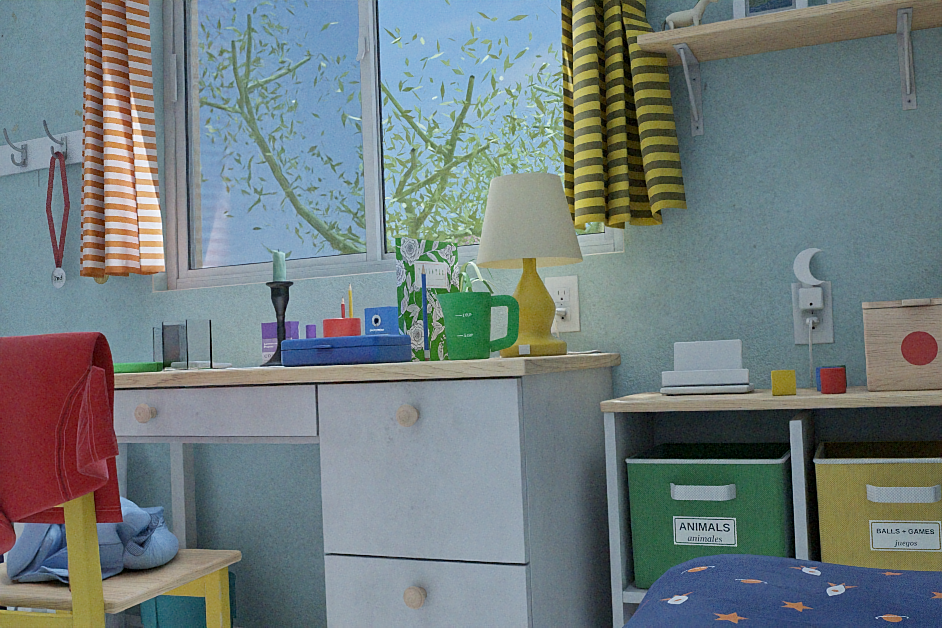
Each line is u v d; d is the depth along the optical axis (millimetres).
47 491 1163
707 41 1676
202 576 1433
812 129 1716
